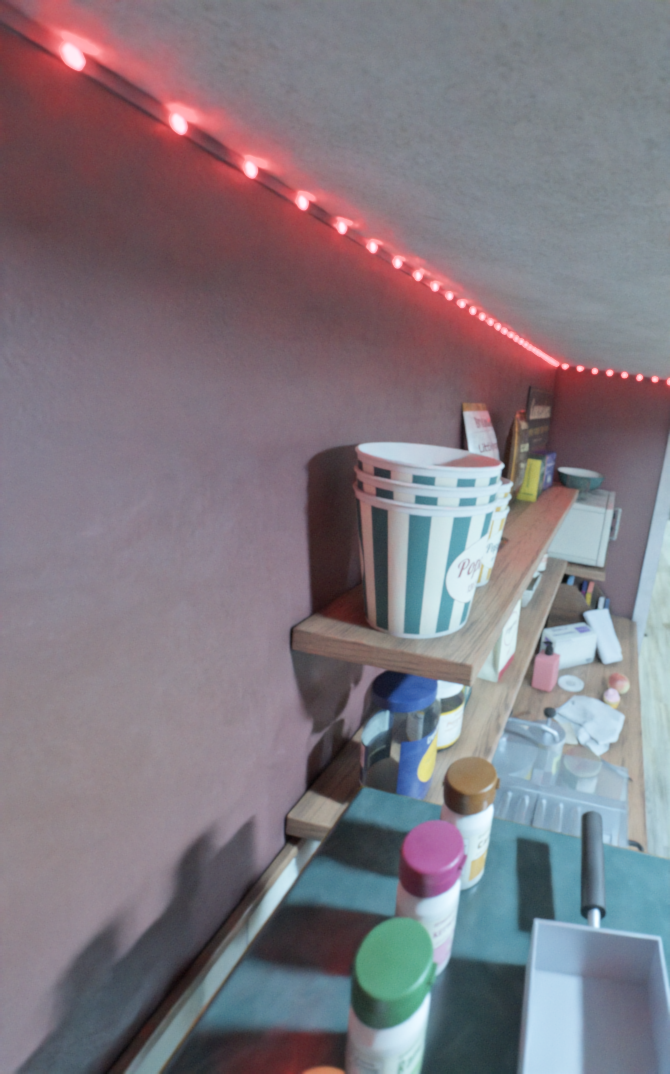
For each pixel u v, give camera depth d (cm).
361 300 66.0
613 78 25.5
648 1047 37.4
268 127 37.0
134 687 42.4
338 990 38.2
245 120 36.4
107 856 42.7
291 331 53.8
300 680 67.5
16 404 30.7
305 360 56.9
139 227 36.1
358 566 78.1
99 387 35.3
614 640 219.4
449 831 40.4
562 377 244.2
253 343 48.8
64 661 36.3
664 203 39.7
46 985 39.3
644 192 38.2
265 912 67.0
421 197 46.5
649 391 240.3
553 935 40.5
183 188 38.9
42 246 30.6
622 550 258.3
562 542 208.7
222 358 45.4
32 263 30.3
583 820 50.9
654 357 150.1
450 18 23.1
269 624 58.8
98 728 39.8
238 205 44.2
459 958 41.5
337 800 73.0
